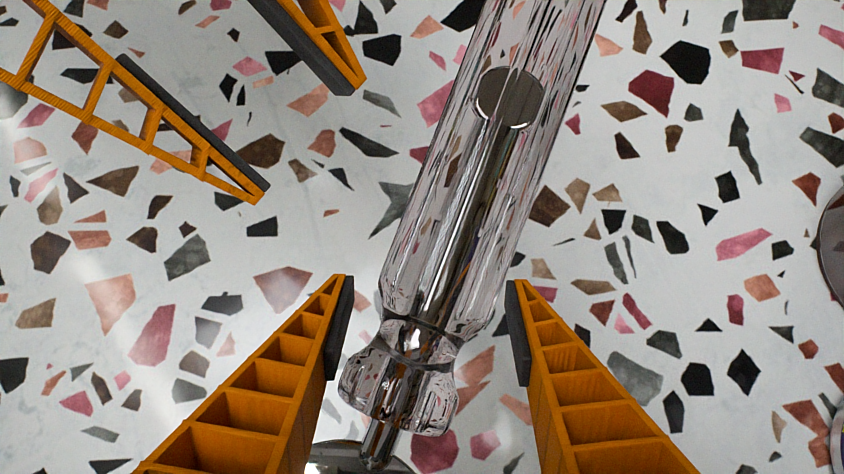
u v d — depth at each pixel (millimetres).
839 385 254
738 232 269
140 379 259
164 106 97
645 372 257
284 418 100
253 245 271
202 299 266
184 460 92
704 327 260
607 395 108
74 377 260
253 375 110
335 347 121
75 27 88
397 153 279
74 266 270
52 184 278
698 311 262
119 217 275
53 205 276
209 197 276
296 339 117
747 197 272
